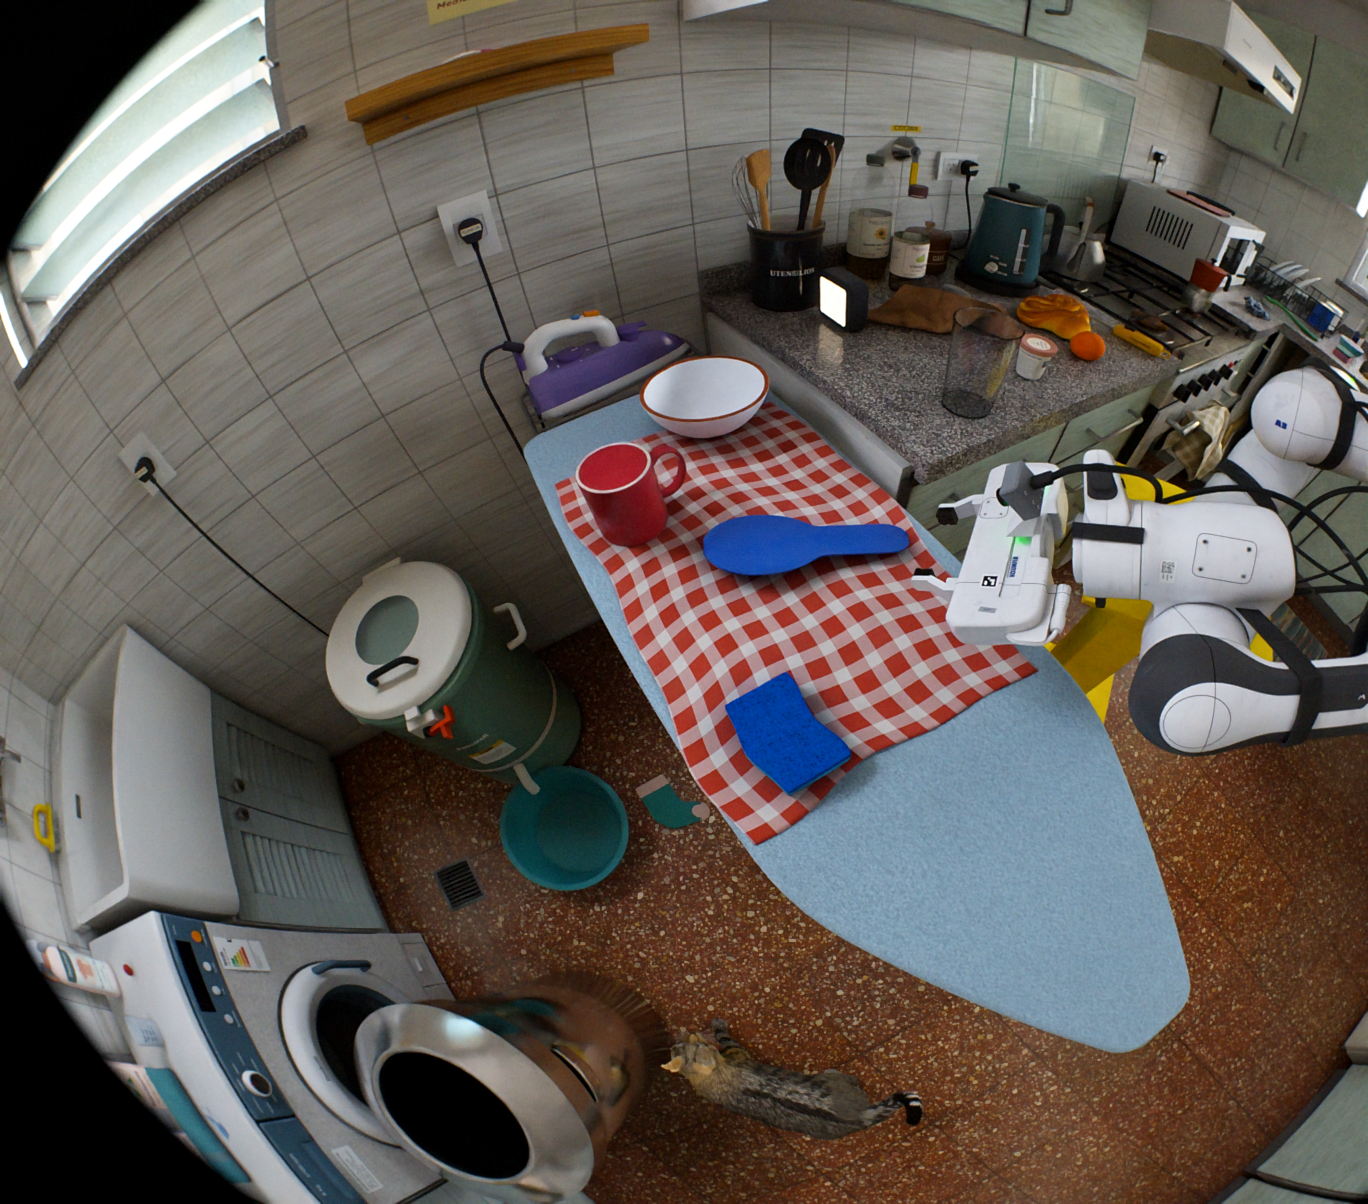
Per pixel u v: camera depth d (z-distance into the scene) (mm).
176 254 231
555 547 1173
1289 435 394
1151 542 350
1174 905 1011
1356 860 971
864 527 595
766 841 414
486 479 919
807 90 604
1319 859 1008
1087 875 389
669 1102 738
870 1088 783
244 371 449
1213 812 1154
